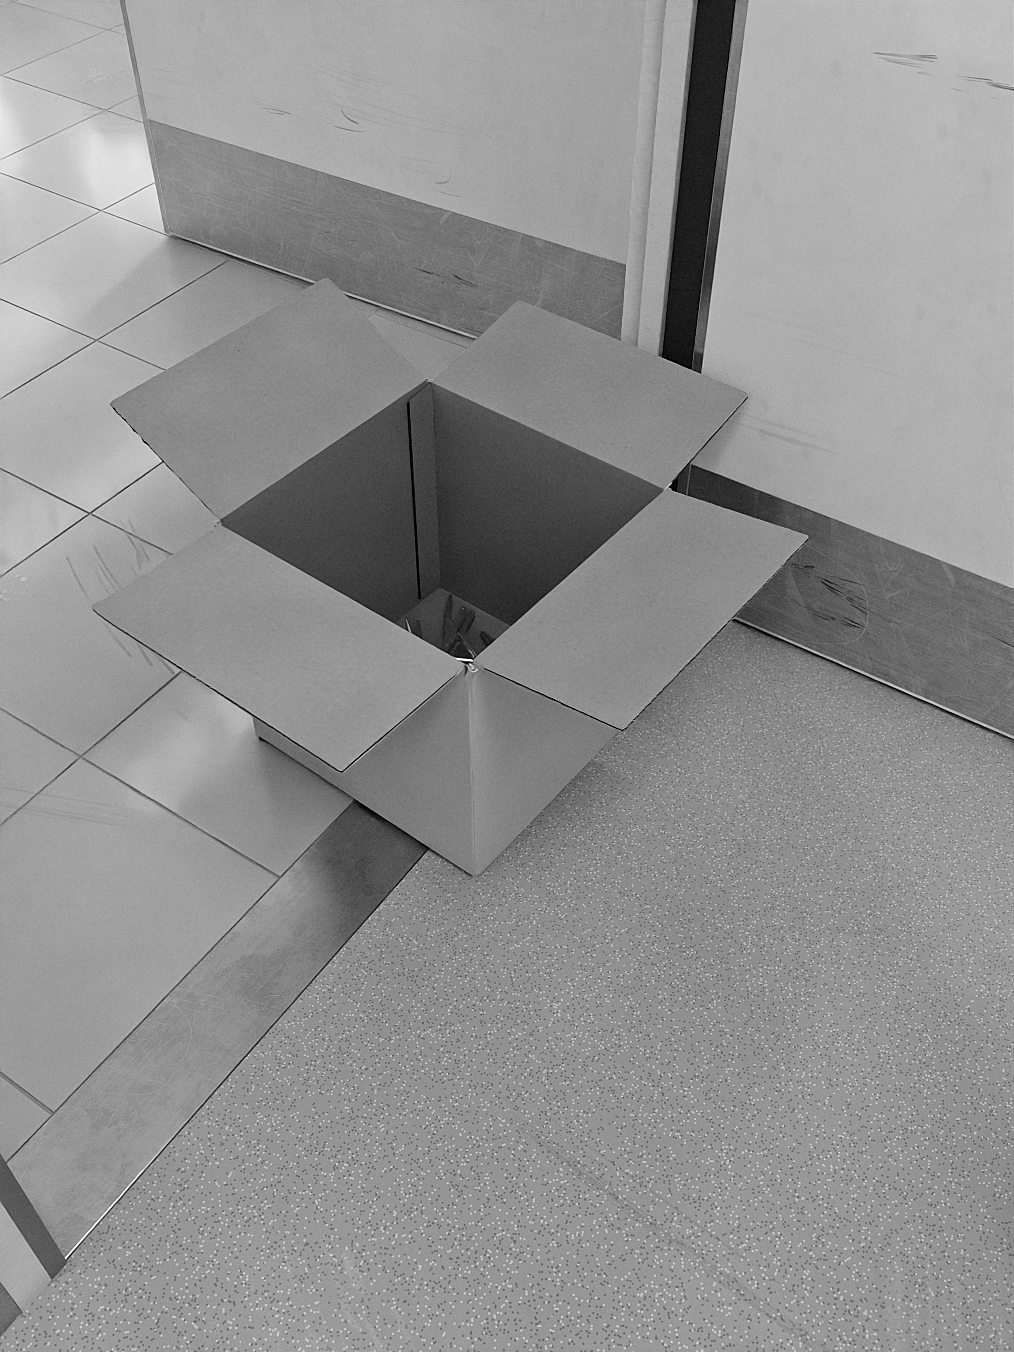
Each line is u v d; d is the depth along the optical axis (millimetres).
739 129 1179
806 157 1159
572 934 1259
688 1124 1127
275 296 2073
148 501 1715
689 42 1200
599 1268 1044
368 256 1985
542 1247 1055
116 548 1649
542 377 1365
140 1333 1009
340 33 1766
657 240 1344
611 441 1301
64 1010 1201
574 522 1367
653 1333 1010
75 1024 1191
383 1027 1190
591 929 1263
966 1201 1082
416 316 2009
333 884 1297
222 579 1161
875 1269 1044
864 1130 1124
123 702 1467
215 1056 1169
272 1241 1058
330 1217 1071
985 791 1383
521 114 1693
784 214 1204
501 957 1241
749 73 1142
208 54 1911
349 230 1973
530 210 1777
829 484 1357
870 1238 1061
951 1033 1188
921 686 1449
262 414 1283
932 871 1312
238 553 1187
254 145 1972
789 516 1411
